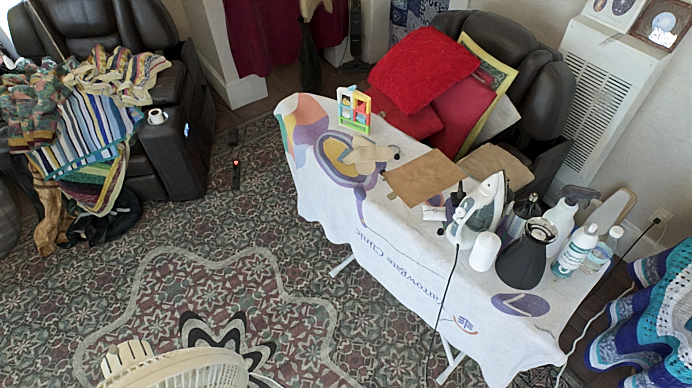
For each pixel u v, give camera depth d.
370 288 2.274
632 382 1.589
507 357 1.333
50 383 1.991
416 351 2.056
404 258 1.510
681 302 1.412
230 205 2.654
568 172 2.264
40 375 2.015
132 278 2.337
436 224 1.451
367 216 1.533
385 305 2.211
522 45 1.854
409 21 3.347
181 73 2.447
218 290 2.282
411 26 3.353
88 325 2.169
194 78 2.686
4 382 1.997
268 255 2.416
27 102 2.103
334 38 3.303
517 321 1.224
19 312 2.221
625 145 2.069
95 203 2.360
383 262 1.663
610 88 1.868
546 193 2.538
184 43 2.729
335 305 2.215
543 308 1.252
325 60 3.669
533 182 2.084
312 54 3.056
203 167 2.659
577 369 1.997
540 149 2.230
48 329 2.159
